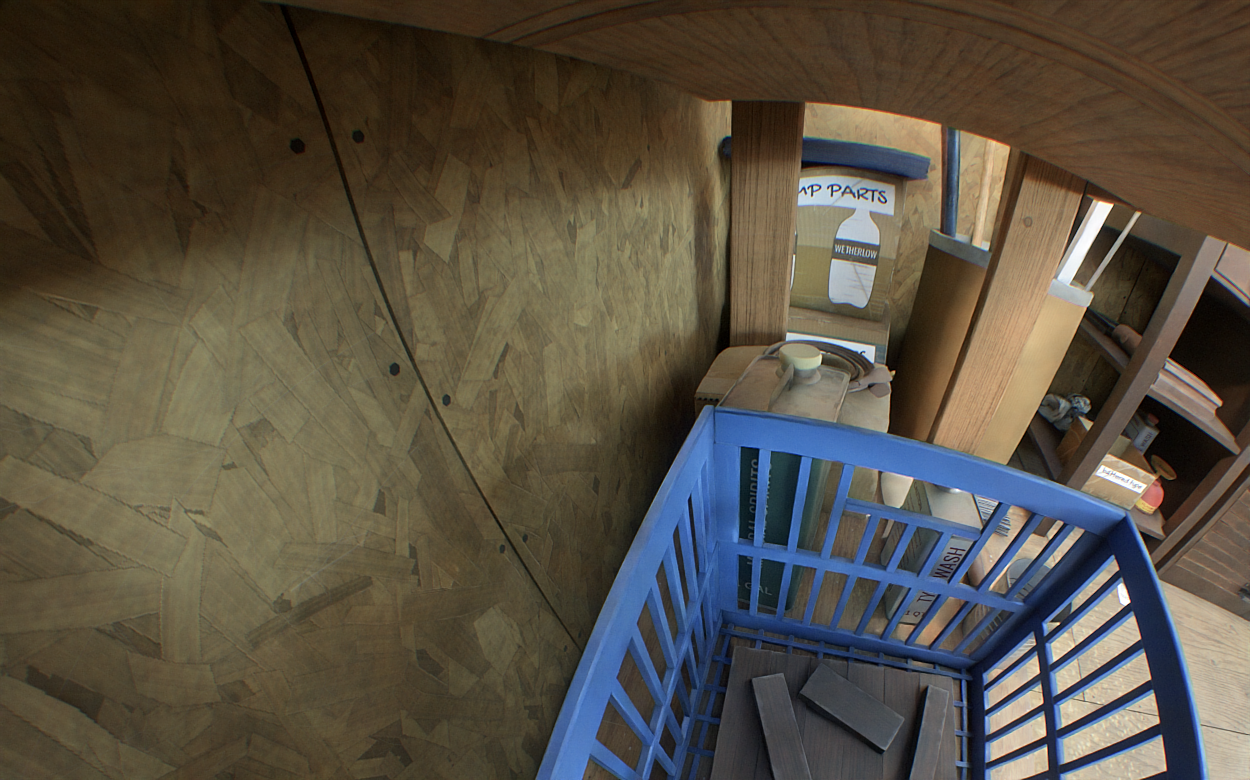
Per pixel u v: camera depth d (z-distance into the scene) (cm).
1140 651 20.7
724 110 34.2
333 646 16.4
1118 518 23.1
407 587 21.4
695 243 47.8
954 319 58.9
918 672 46.9
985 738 40.2
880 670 44.7
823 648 47.6
